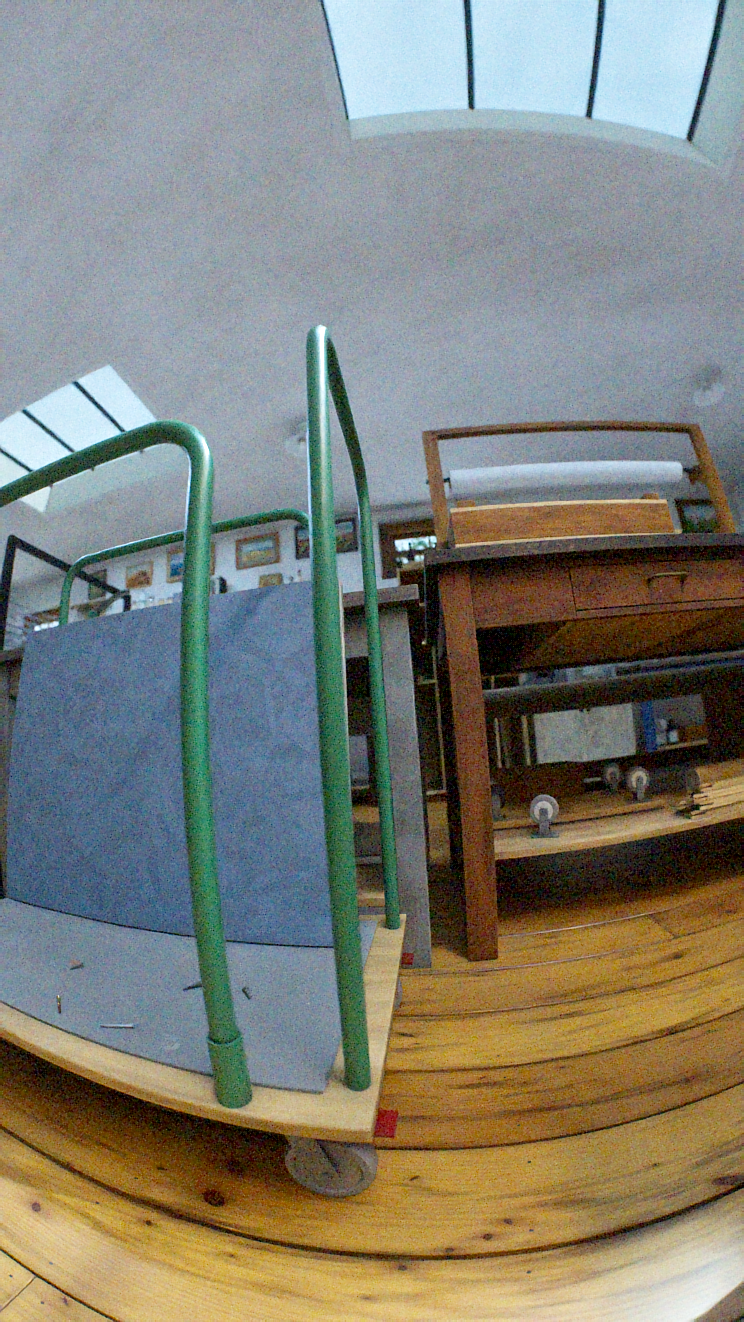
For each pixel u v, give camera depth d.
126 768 0.739
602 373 2.421
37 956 0.495
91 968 0.493
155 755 0.735
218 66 0.665
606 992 0.605
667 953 0.667
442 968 0.809
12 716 1.107
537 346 2.254
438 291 1.899
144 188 1.124
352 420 0.643
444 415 2.941
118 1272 0.139
